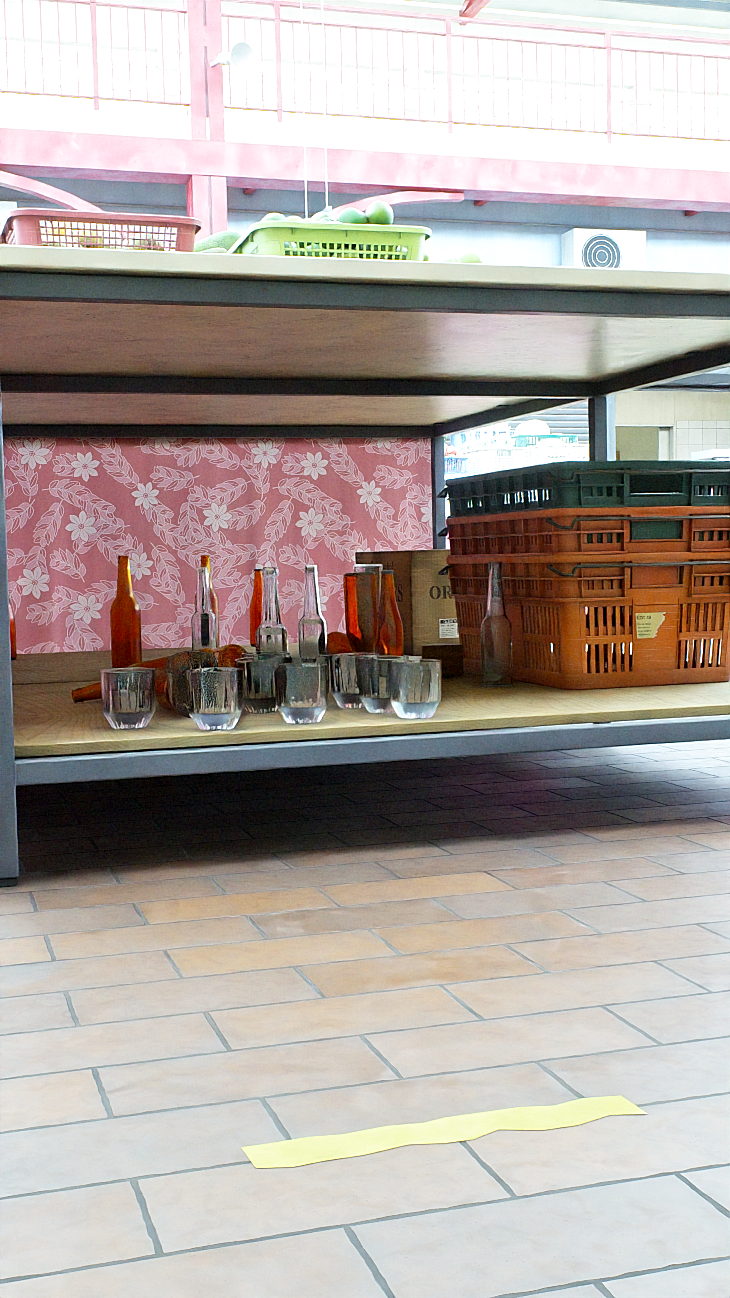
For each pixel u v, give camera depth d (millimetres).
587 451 8490
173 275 2062
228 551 4430
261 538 4453
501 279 2183
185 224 2339
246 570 4449
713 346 2915
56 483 4263
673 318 2322
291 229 2385
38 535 4255
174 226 2332
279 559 4474
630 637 2717
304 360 2975
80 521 4300
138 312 2360
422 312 2423
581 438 15141
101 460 4301
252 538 4446
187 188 12965
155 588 4374
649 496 2708
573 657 2691
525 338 2743
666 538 2729
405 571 3742
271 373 3170
